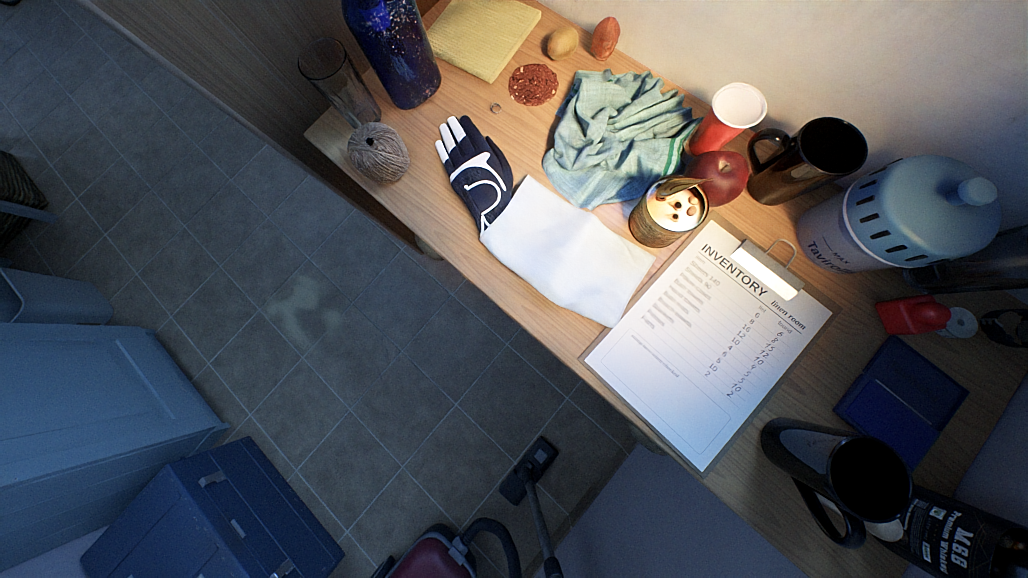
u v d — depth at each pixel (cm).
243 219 159.0
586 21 58.3
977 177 31.4
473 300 140.9
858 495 33.9
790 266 46.7
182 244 159.1
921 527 33.8
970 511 31.6
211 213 161.3
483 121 55.9
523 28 57.9
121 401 112.4
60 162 176.7
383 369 138.1
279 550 108.3
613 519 97.3
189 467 108.9
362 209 94.2
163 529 100.7
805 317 44.7
